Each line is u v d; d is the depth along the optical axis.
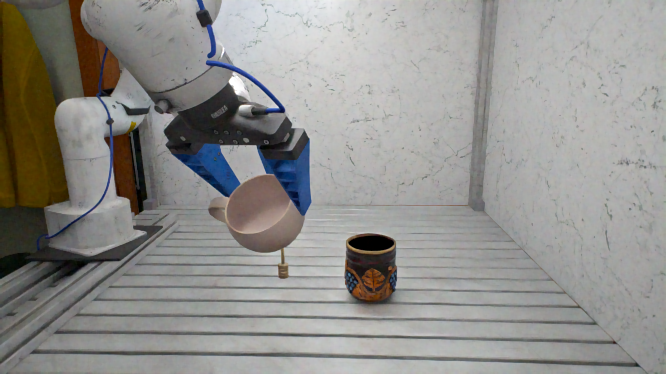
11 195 1.676
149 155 1.200
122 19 0.301
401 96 1.153
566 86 0.720
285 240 0.459
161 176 1.245
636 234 0.545
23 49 1.592
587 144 0.656
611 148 0.597
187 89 0.342
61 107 0.763
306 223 1.081
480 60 1.102
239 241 0.460
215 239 0.989
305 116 1.180
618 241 0.581
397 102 1.158
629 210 0.559
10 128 1.683
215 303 0.700
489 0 1.057
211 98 0.366
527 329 0.618
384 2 1.098
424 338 0.608
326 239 0.975
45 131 1.654
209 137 0.405
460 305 0.694
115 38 0.312
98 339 0.609
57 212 0.797
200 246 0.945
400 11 1.101
